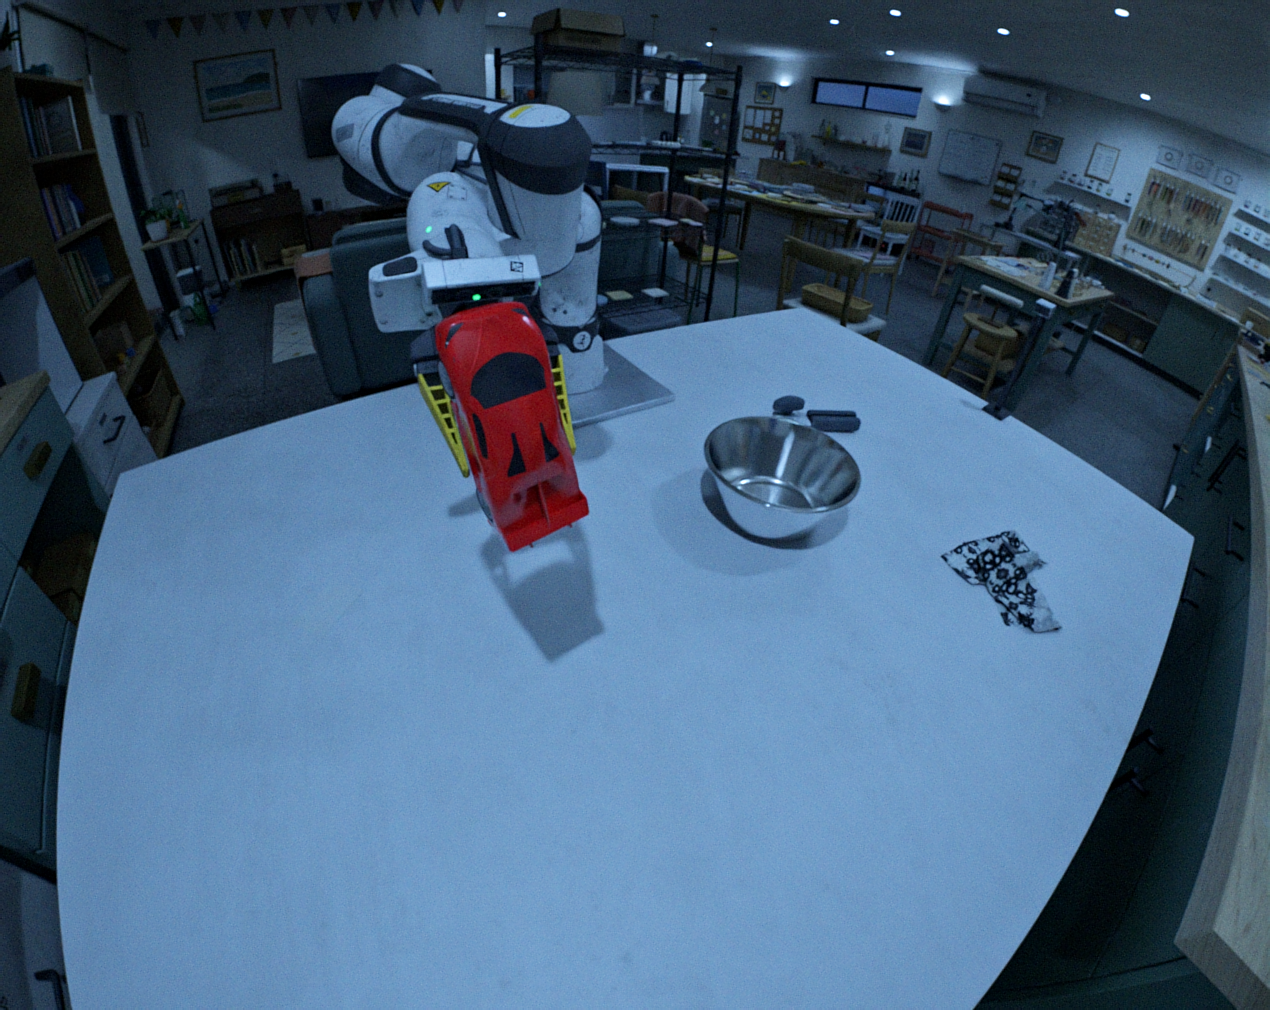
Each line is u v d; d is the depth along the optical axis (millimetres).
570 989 316
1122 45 2130
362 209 3980
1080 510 860
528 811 431
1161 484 2318
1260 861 197
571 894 377
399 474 797
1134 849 392
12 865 292
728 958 341
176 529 653
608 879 390
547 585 647
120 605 532
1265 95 1531
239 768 414
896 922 359
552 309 903
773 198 3671
